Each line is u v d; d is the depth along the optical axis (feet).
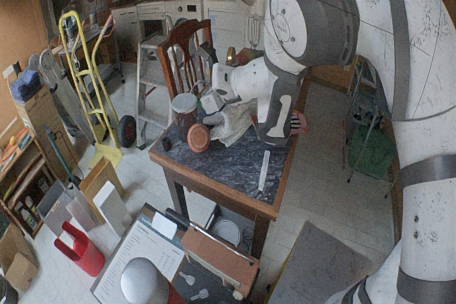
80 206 3.569
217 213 4.300
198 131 1.966
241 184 1.878
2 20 3.266
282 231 4.193
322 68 7.974
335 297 1.309
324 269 1.566
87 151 5.724
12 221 3.045
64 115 4.733
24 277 2.592
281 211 4.508
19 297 2.387
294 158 5.544
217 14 6.883
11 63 4.396
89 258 3.051
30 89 3.299
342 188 4.849
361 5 0.454
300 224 4.278
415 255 0.442
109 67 7.597
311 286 1.483
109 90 8.264
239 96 1.760
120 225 3.933
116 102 7.534
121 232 4.000
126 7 8.444
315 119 6.703
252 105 2.442
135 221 2.063
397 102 0.423
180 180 2.352
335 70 7.713
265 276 3.591
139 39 9.237
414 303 0.369
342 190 4.809
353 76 7.410
